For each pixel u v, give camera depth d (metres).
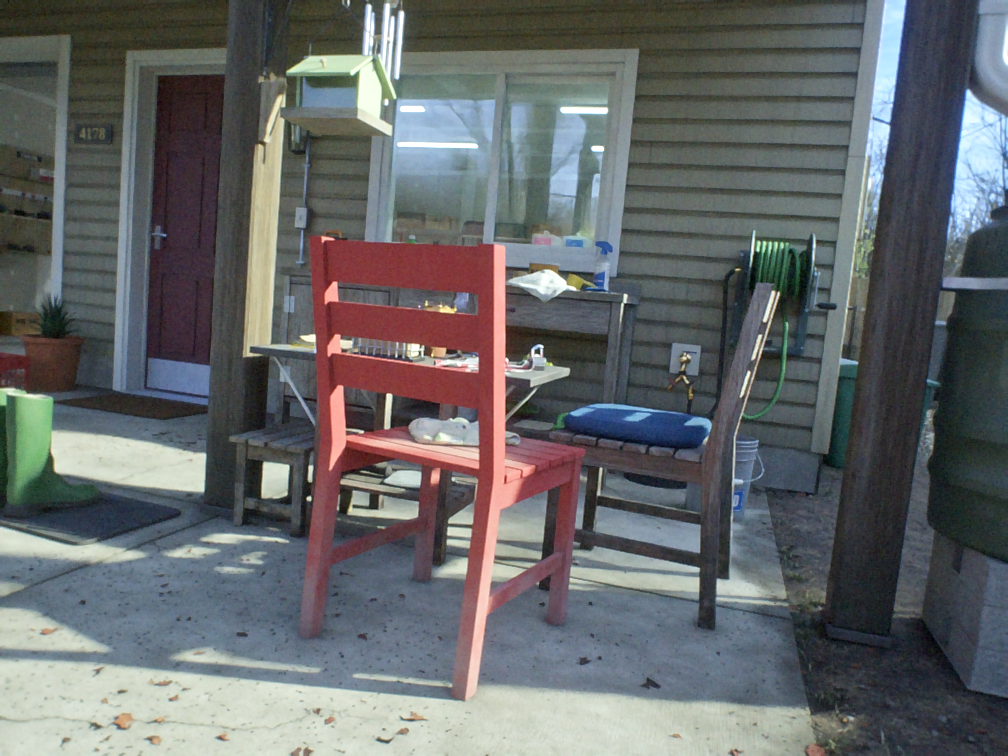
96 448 3.183
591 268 3.762
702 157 3.588
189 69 4.533
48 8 4.721
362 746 1.265
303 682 1.453
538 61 3.788
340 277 1.524
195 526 2.305
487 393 1.389
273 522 2.412
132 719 1.278
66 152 4.749
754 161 3.518
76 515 2.278
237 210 2.336
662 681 1.584
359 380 1.559
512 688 1.502
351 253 1.495
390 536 1.868
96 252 4.734
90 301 4.775
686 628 1.868
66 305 4.849
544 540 2.029
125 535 2.170
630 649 1.723
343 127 2.057
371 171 4.109
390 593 1.925
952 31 1.719
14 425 2.171
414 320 1.452
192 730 1.265
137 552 2.047
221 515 2.428
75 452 3.082
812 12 3.400
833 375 3.469
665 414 2.205
